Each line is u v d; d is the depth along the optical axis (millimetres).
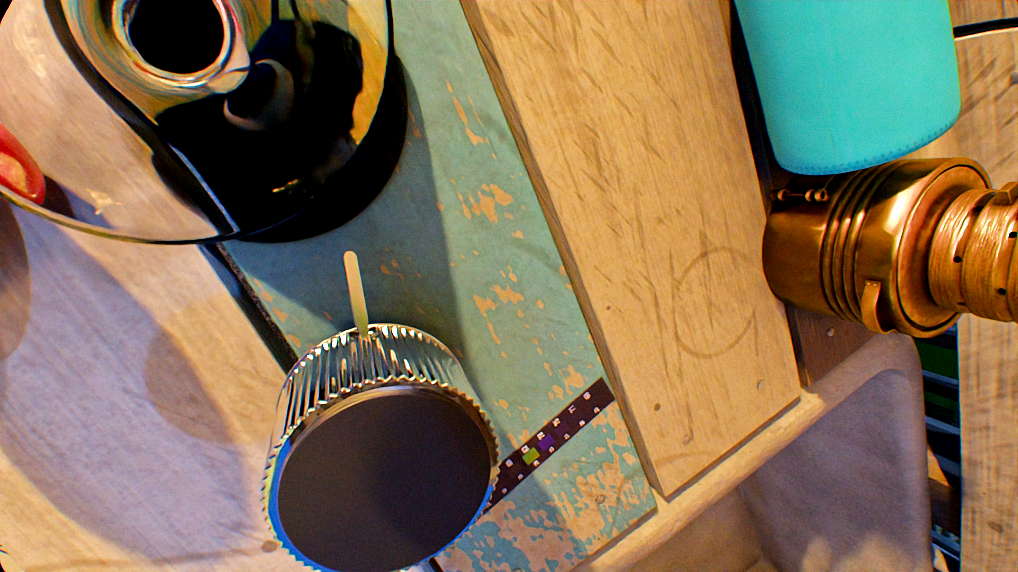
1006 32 264
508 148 224
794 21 205
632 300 271
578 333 261
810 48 207
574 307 257
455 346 235
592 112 237
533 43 219
